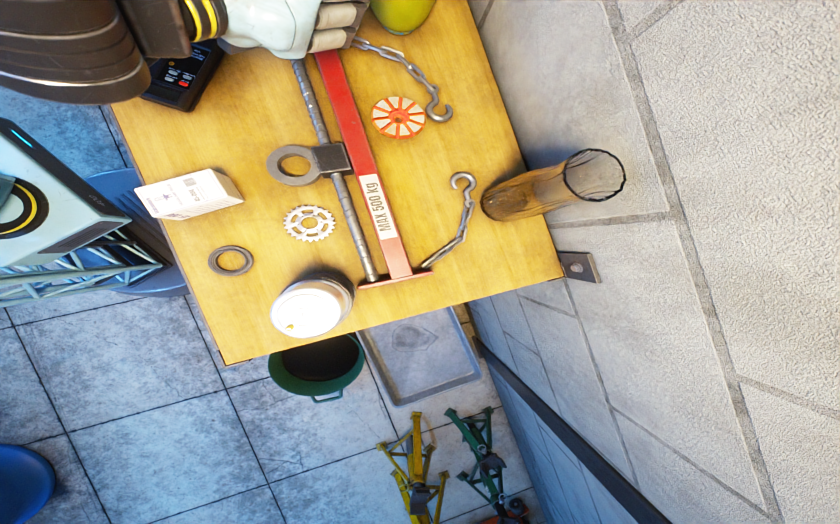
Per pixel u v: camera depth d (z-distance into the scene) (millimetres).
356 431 1334
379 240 406
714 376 312
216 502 1238
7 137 547
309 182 400
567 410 714
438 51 453
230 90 404
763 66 194
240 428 1252
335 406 1318
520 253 477
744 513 341
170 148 392
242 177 407
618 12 267
